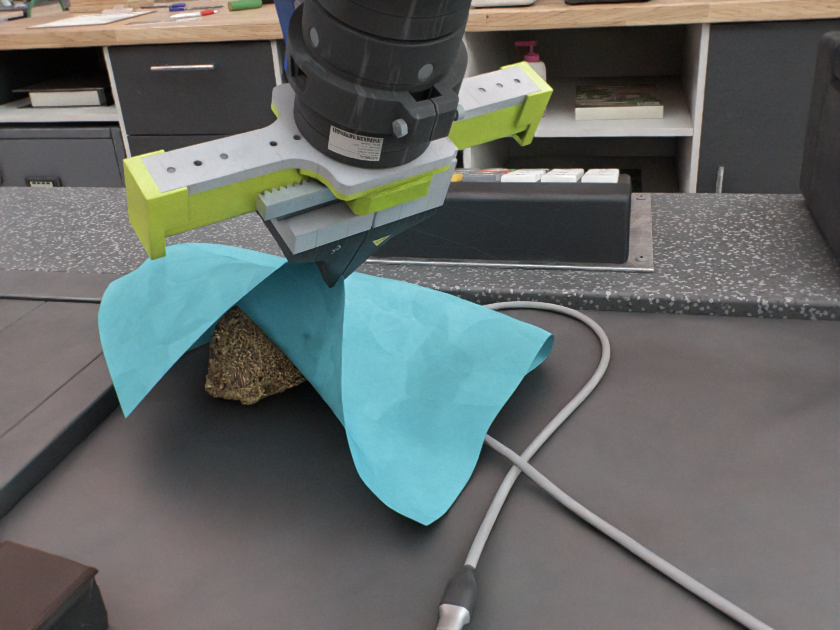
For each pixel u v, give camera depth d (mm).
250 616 315
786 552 328
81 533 367
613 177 580
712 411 422
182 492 389
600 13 1726
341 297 397
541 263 576
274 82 1983
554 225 566
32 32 2056
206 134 2101
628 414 424
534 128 381
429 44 269
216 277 403
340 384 373
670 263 569
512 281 559
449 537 349
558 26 1756
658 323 515
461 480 381
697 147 1819
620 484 373
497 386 428
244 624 312
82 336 526
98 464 414
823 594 307
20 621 281
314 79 280
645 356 478
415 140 287
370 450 402
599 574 324
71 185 2265
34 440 415
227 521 368
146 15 2294
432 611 312
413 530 354
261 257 486
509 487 371
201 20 2044
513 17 1770
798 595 307
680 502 359
